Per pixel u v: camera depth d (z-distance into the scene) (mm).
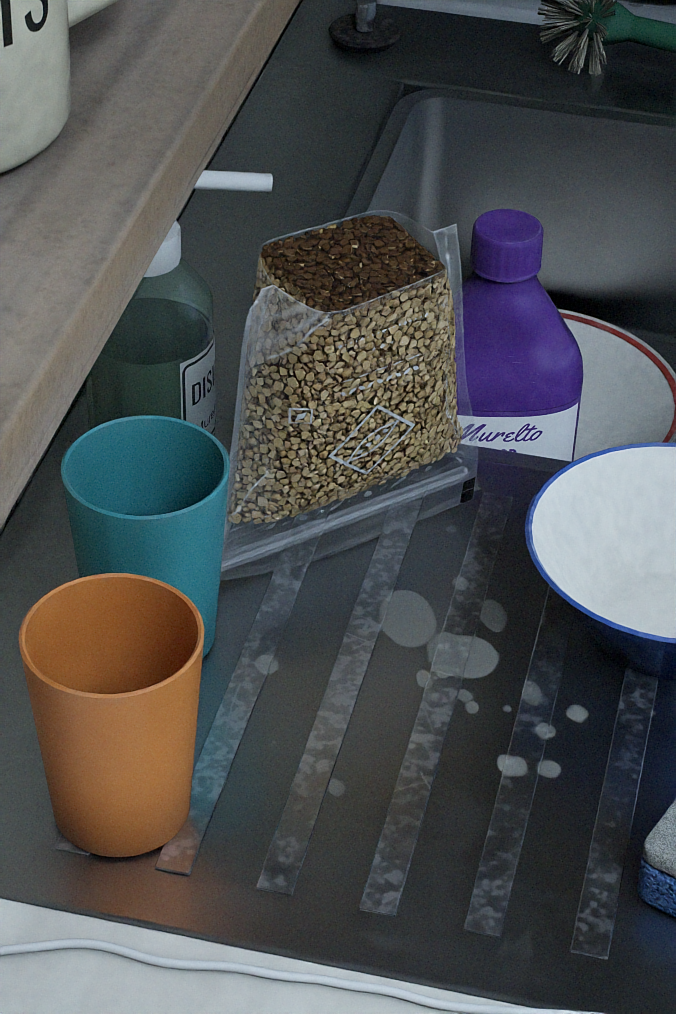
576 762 985
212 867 932
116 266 520
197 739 991
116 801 906
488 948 901
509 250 1172
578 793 970
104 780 896
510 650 1042
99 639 935
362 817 956
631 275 1521
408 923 910
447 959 896
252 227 1331
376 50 1507
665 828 912
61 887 921
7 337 487
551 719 1006
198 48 596
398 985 885
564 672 1031
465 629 1050
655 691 1020
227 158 1395
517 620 1059
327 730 995
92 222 525
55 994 878
